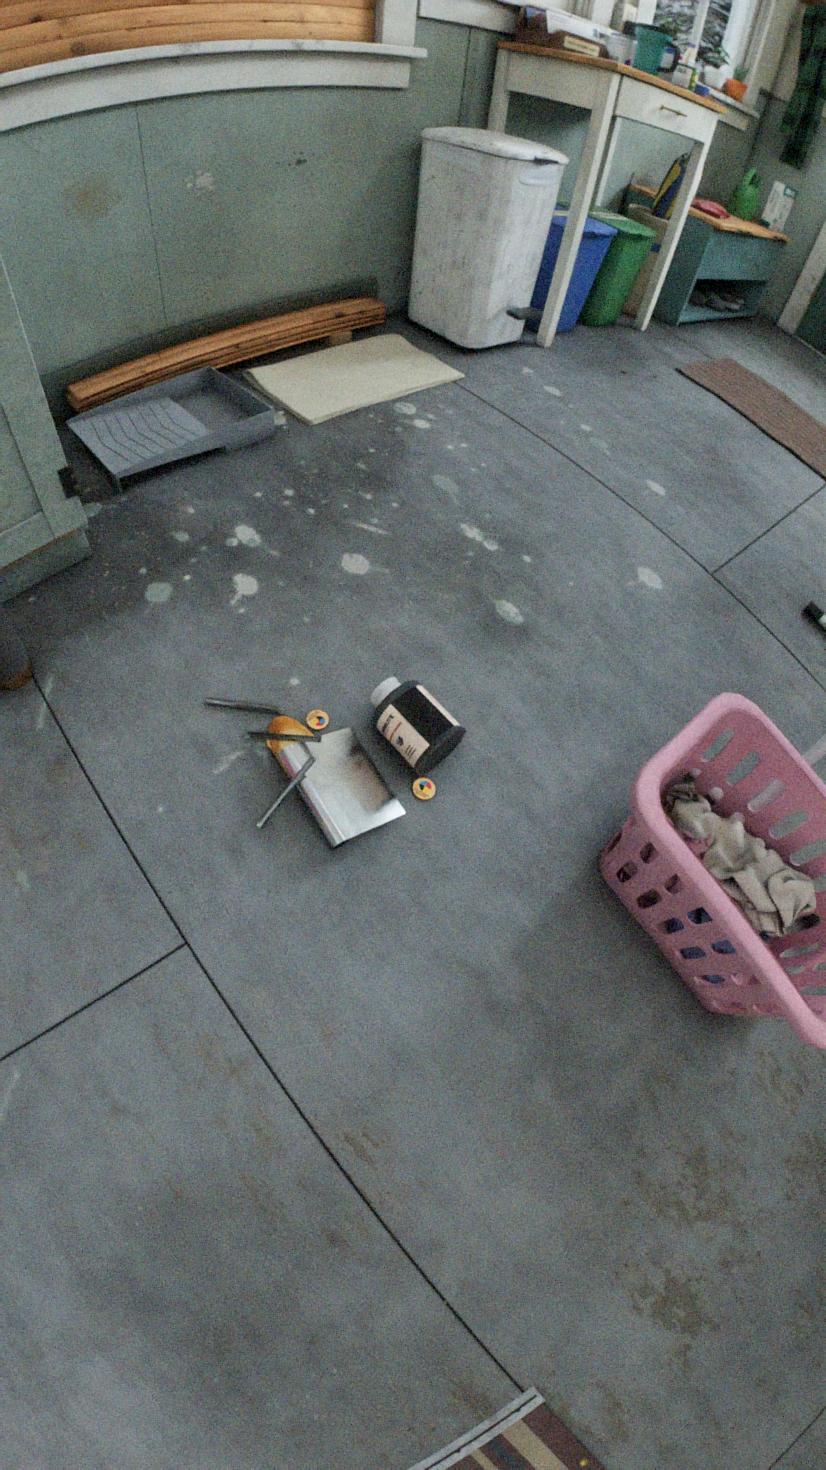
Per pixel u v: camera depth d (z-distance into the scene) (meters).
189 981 0.714
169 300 1.134
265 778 0.830
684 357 1.488
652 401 1.316
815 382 1.564
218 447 1.124
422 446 1.161
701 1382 0.446
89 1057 0.673
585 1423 0.444
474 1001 0.698
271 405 1.235
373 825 0.775
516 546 1.027
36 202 0.787
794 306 1.690
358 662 0.912
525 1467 0.420
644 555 1.030
